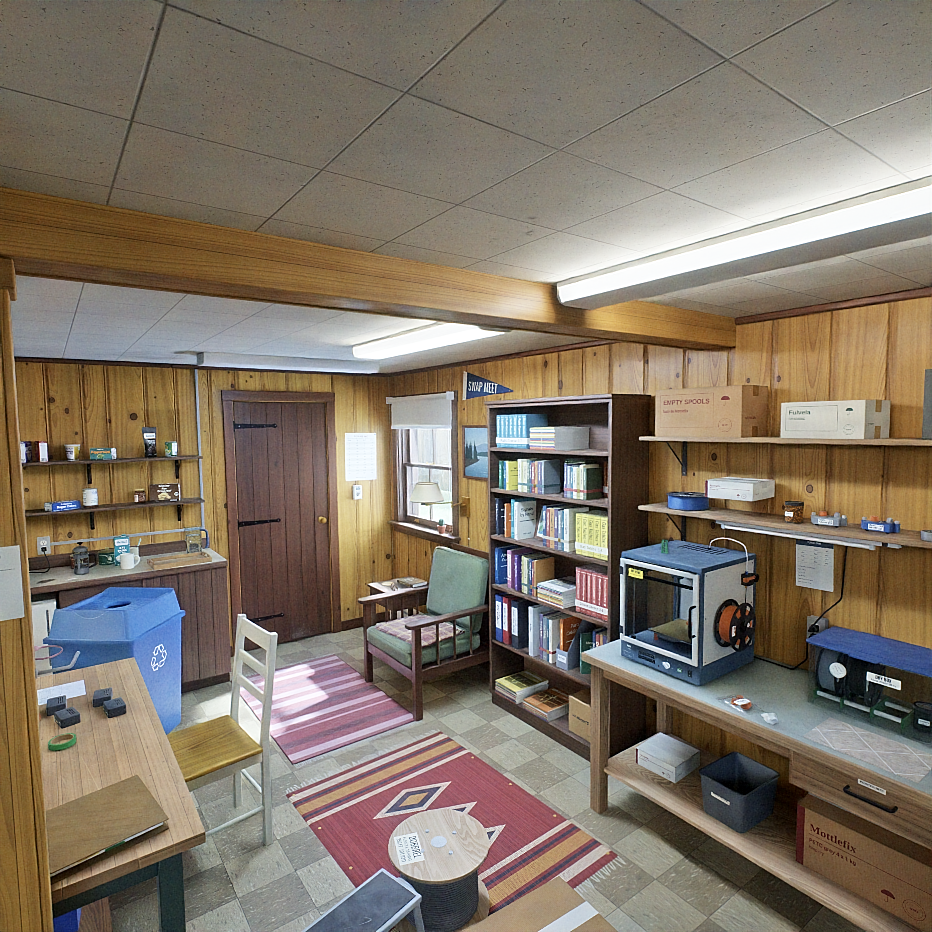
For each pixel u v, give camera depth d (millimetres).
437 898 2070
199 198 1199
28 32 691
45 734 2091
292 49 728
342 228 1392
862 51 746
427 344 2901
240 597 4661
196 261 1333
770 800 2367
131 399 4157
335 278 1531
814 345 2414
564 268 1778
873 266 1798
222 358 3702
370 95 831
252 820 2720
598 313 2130
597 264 1737
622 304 2205
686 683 2390
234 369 4532
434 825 2299
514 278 1889
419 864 2096
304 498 4950
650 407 3078
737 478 2627
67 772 1858
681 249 1570
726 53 746
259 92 821
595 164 1063
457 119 900
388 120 900
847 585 2362
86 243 1209
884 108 883
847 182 1158
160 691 3390
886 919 1885
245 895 2285
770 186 1173
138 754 1955
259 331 2888
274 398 4736
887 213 1194
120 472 4141
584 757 3182
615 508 2939
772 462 2582
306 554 4986
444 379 4625
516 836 2586
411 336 2881
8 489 1179
